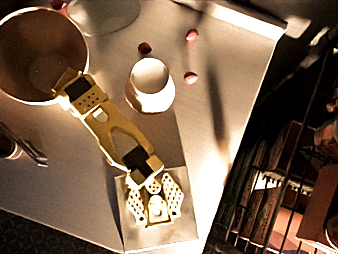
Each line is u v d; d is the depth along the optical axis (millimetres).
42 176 921
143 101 881
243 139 1665
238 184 1452
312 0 863
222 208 1556
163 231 897
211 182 935
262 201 1029
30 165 923
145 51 957
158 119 953
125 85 962
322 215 713
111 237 907
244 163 1485
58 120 942
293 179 1096
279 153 1077
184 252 909
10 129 926
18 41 915
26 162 924
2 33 873
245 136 1666
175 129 951
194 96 965
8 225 1734
